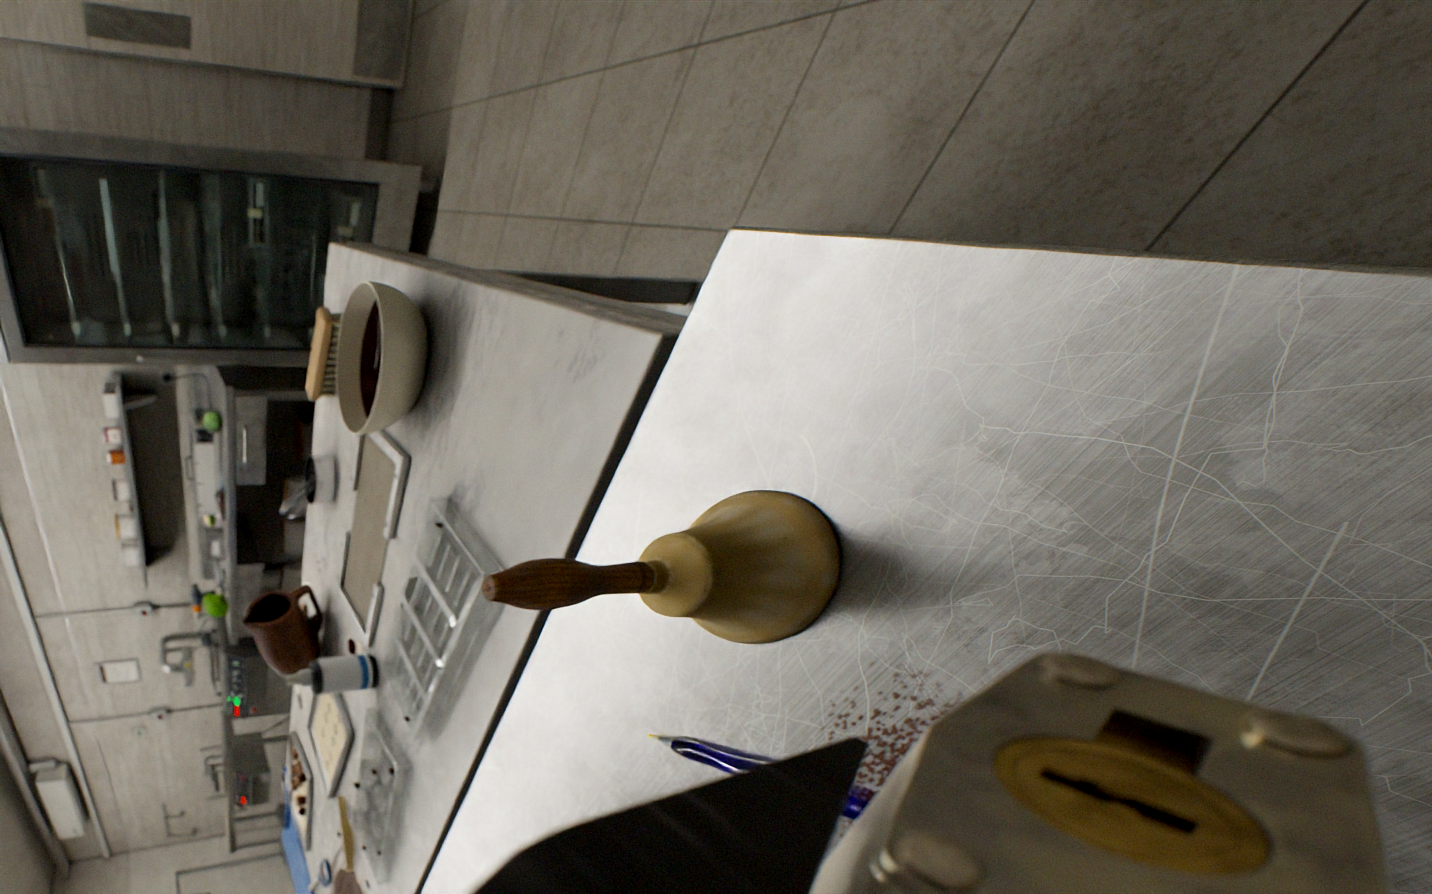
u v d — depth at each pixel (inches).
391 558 29.78
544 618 18.36
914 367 8.59
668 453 12.90
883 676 9.36
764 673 11.28
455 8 75.32
